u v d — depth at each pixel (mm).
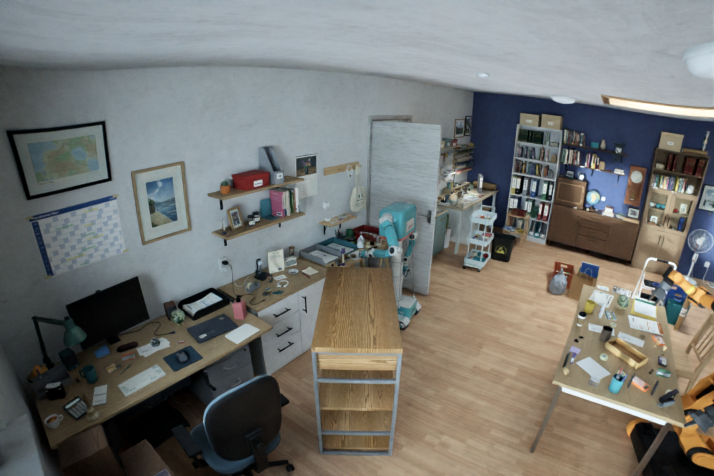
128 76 2008
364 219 4644
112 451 1258
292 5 994
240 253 3211
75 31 979
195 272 2866
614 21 835
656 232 4970
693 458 1847
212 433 1526
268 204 3278
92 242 2098
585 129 5523
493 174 6806
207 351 2290
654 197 5096
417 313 4095
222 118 2714
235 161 2929
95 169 1999
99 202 2083
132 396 1817
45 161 1728
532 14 923
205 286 2977
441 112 5645
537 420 2620
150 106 2205
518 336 3730
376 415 2432
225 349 2327
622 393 1864
